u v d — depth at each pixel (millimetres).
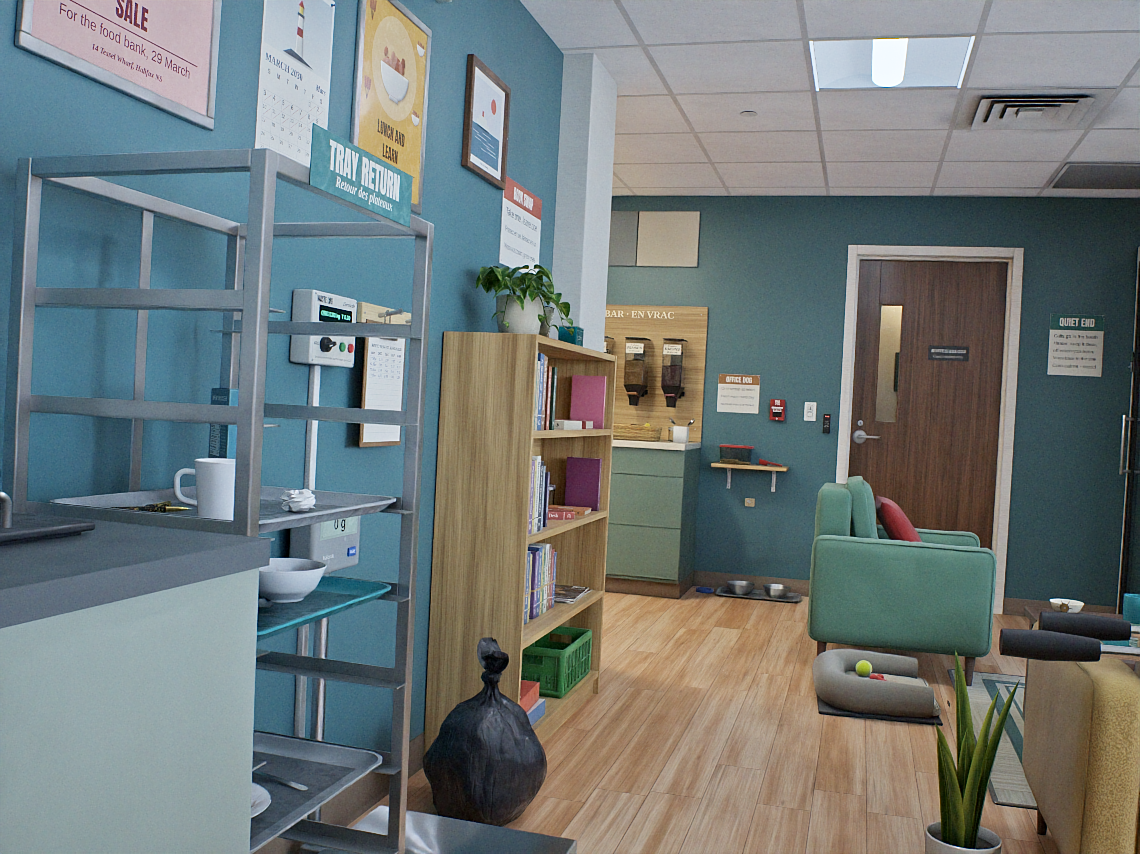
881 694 3710
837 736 3510
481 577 2981
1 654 777
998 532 5998
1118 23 3342
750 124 4840
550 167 3926
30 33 1452
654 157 5580
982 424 6141
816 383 6298
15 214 1379
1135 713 2028
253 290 1275
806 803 2874
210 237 1921
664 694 3945
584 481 3848
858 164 5470
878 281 6306
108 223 1655
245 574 1099
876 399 6311
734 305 6435
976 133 4747
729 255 6442
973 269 6153
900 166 5455
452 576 3006
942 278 6202
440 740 2628
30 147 1484
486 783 2545
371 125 2497
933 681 4331
